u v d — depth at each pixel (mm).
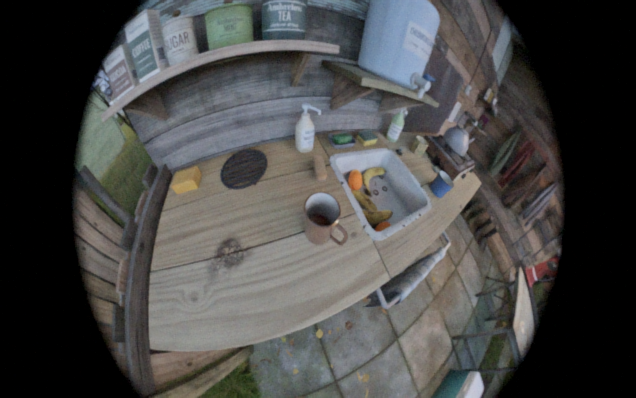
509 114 718
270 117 482
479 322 755
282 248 326
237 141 489
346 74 300
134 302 128
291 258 316
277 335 220
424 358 686
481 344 593
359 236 366
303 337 817
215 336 189
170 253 255
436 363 635
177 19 90
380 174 674
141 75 113
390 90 295
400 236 377
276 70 368
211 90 317
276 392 553
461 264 1201
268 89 404
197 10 136
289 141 568
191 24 123
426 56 241
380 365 704
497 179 1138
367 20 254
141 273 184
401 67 274
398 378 623
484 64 474
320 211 365
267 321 233
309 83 442
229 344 189
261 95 409
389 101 547
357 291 288
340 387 614
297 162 499
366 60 320
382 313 945
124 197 999
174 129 322
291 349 757
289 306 257
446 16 262
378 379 638
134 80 106
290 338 802
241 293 254
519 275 413
